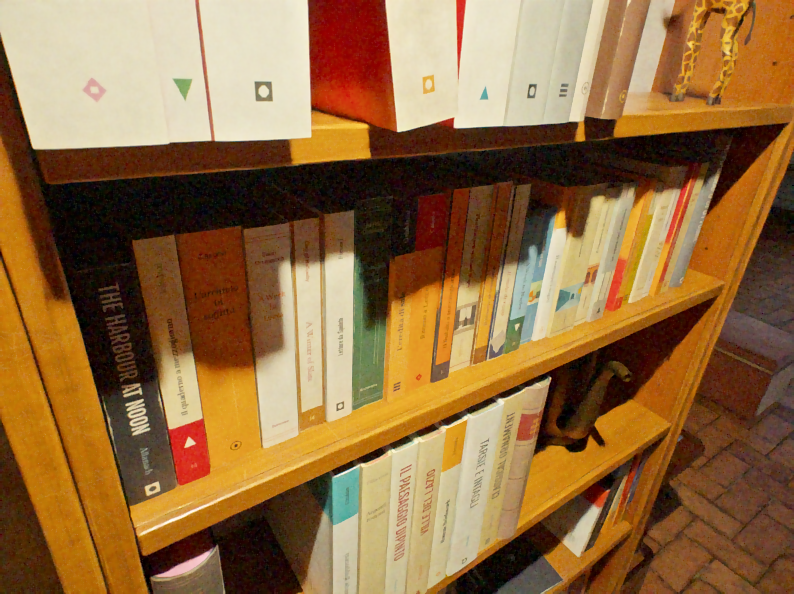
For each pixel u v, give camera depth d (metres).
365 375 0.422
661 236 0.632
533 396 0.534
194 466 0.349
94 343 0.278
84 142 0.190
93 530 0.289
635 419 0.859
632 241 0.586
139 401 0.306
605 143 0.753
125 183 0.403
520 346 0.541
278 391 0.370
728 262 0.736
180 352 0.309
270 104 0.223
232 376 0.344
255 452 0.381
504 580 0.851
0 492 0.443
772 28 0.633
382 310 0.403
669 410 0.856
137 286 0.279
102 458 0.274
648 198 0.568
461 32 0.277
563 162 0.611
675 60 0.730
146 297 0.284
